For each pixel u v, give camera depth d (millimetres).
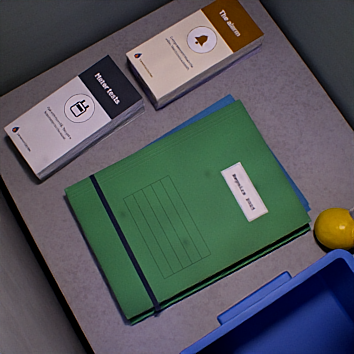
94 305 877
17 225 985
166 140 896
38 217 918
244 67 964
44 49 961
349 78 871
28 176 937
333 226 821
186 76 901
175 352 852
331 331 842
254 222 856
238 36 914
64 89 907
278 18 998
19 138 891
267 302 699
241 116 900
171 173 882
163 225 862
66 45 988
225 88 956
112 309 874
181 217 864
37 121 896
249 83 956
